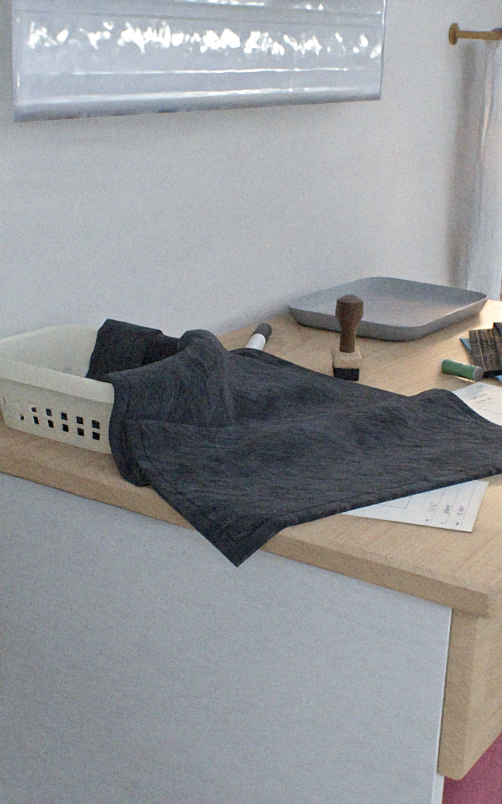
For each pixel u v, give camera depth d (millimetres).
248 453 949
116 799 1011
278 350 1295
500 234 1825
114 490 914
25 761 1061
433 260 1836
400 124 1658
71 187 1122
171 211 1258
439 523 860
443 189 1818
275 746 907
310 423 1013
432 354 1308
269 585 876
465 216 1907
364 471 942
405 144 1683
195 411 981
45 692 1027
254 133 1361
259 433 979
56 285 1130
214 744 939
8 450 968
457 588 777
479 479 950
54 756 1040
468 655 803
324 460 957
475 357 1271
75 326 1100
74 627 991
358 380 1200
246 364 1144
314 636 865
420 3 1640
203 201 1303
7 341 1043
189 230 1292
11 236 1068
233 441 965
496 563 802
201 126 1274
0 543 1015
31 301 1106
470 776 1029
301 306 1441
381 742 855
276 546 845
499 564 800
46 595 1000
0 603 1032
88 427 965
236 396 1058
